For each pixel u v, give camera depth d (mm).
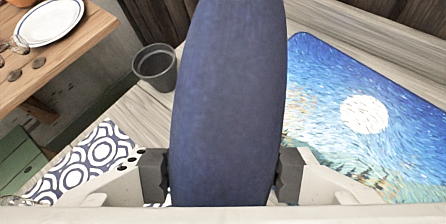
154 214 56
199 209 58
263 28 88
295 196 97
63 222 52
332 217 55
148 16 943
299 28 437
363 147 317
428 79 353
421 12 316
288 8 433
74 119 1233
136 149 102
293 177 94
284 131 344
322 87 369
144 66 391
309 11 408
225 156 85
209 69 84
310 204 92
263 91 84
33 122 1089
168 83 382
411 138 313
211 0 94
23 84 560
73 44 604
